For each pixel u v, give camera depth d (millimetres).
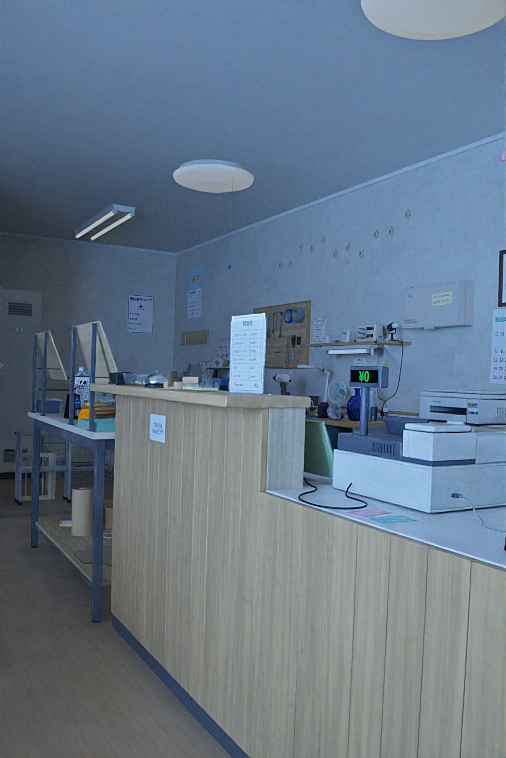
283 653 1574
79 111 3491
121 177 4682
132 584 2512
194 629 2016
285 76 3013
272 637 1620
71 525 3624
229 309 6380
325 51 2762
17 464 5116
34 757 1756
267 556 1651
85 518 3597
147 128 3720
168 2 2420
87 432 2788
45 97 3314
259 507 1693
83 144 4009
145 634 2381
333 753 1390
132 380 2590
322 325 5032
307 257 5234
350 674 1350
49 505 5173
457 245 3861
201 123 3624
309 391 5162
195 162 4260
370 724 1289
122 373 2650
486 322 3661
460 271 3837
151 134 3814
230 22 2553
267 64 2900
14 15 2523
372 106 3313
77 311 7030
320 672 1441
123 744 1846
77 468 7059
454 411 3428
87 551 3257
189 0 2403
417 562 1193
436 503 1451
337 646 1391
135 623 2475
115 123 3654
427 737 1153
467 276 3789
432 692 1148
